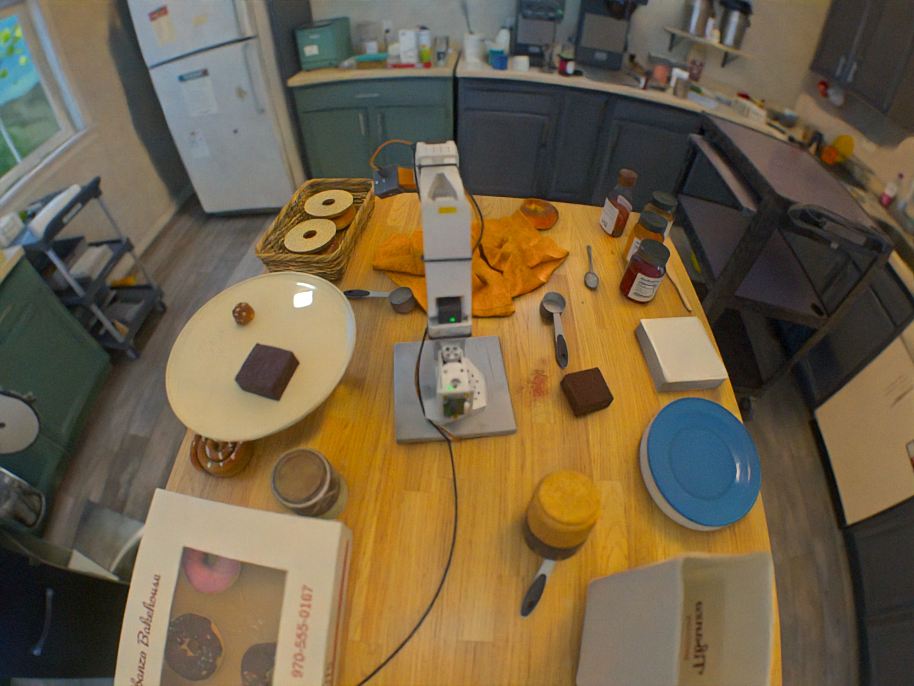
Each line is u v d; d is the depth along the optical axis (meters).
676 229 2.377
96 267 1.385
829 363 1.320
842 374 1.223
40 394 1.152
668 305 0.671
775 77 1.715
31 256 1.372
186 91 1.600
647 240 0.615
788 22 1.361
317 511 0.413
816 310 1.079
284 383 0.436
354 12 1.862
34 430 0.819
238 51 1.453
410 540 0.441
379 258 0.732
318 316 0.511
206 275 2.113
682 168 1.315
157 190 2.357
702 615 0.274
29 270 1.054
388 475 0.491
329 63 1.808
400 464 0.500
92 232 1.814
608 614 0.316
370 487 0.481
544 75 1.672
